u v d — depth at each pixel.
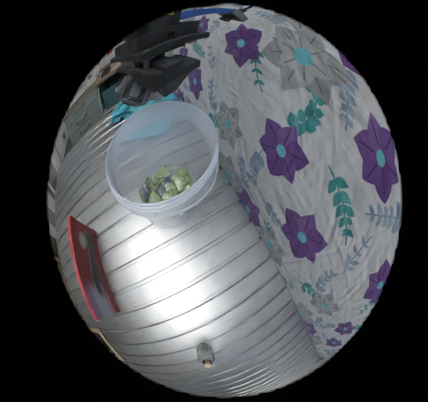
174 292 0.306
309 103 0.133
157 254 0.318
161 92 0.101
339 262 0.169
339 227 0.160
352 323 0.102
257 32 0.107
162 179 0.355
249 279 0.342
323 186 0.170
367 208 0.105
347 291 0.148
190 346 0.246
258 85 0.187
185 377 0.172
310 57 0.083
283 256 0.321
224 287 0.326
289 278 0.327
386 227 0.067
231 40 0.157
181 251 0.333
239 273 0.343
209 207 0.382
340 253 0.165
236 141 0.312
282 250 0.317
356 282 0.127
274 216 0.301
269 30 0.089
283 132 0.197
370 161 0.084
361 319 0.071
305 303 0.288
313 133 0.152
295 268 0.292
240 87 0.222
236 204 0.413
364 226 0.113
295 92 0.142
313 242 0.221
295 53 0.096
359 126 0.081
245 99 0.229
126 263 0.289
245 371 0.222
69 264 0.189
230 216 0.386
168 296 0.299
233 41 0.156
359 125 0.080
